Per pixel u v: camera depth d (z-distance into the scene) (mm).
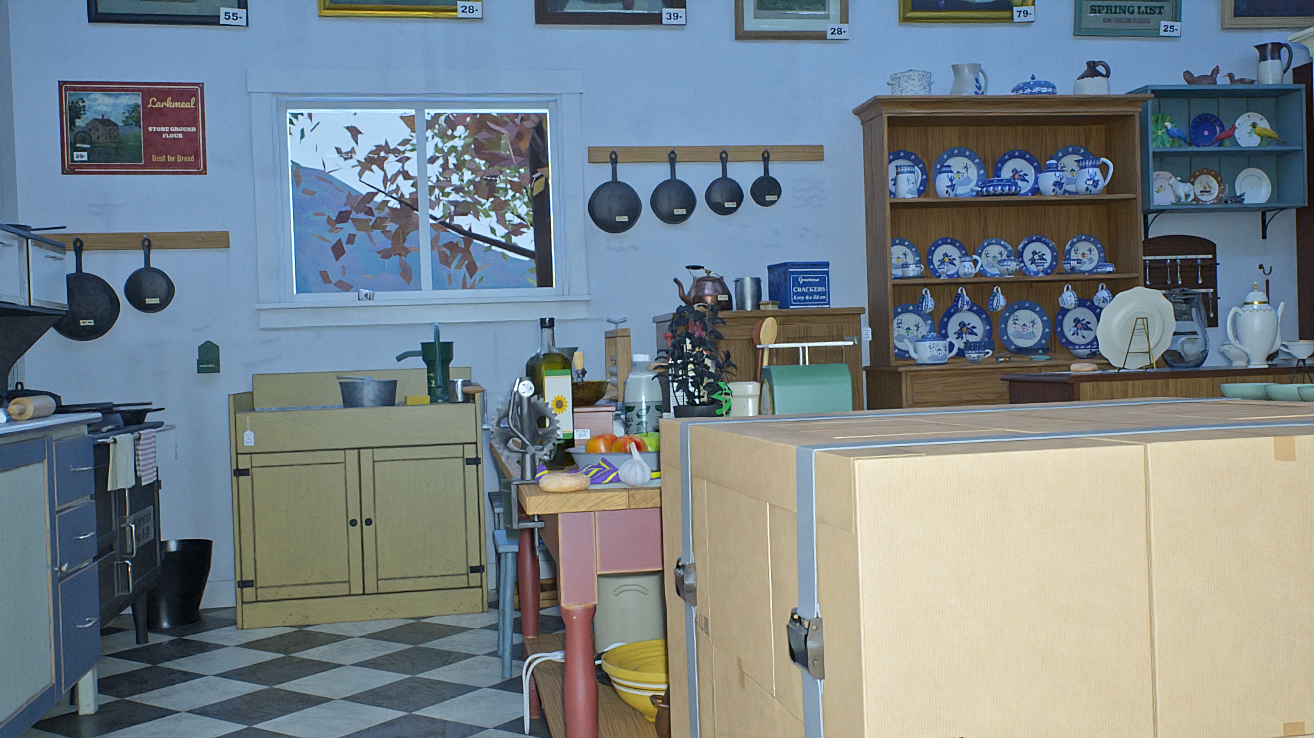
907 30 5777
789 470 1198
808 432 1397
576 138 5515
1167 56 5988
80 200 5201
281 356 5336
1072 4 5907
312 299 5438
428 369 5200
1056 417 1514
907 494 1041
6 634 2970
